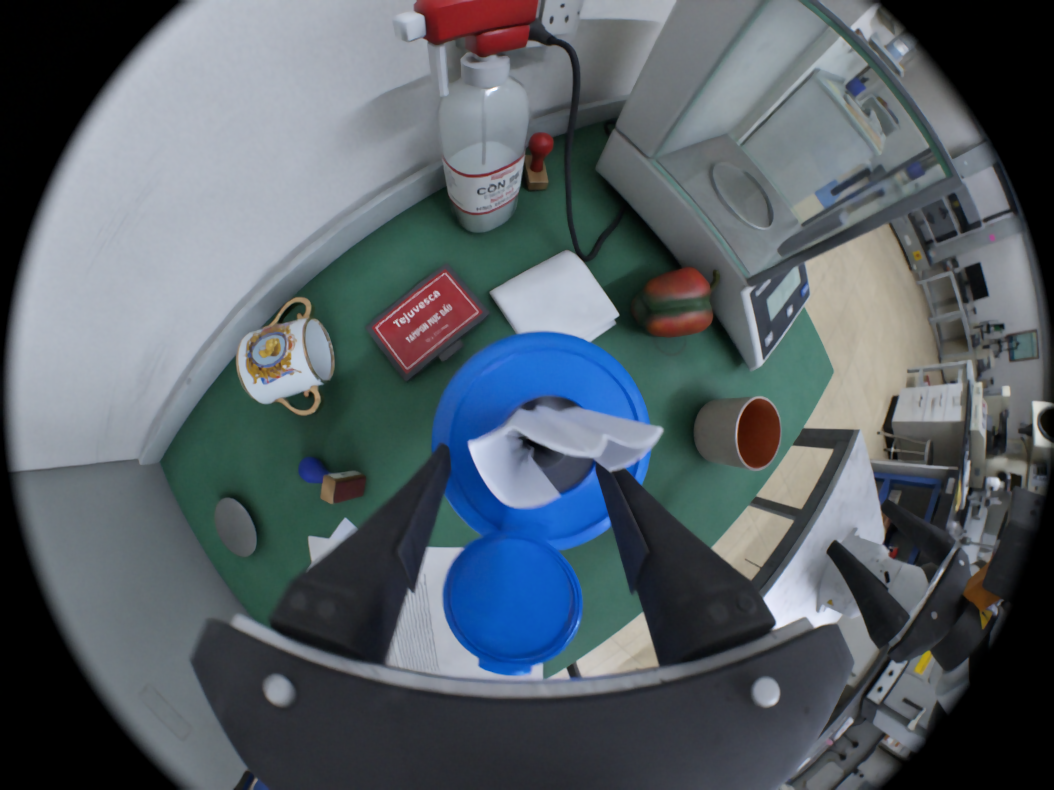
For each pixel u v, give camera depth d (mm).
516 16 95
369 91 161
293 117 136
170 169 83
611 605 318
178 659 117
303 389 252
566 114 305
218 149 107
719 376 351
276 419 281
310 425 287
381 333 289
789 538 368
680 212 273
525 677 295
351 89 148
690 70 140
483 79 137
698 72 137
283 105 120
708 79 139
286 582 269
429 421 305
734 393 353
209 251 171
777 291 297
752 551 1208
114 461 171
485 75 133
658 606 58
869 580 99
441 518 301
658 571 63
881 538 384
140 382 175
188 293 179
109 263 78
